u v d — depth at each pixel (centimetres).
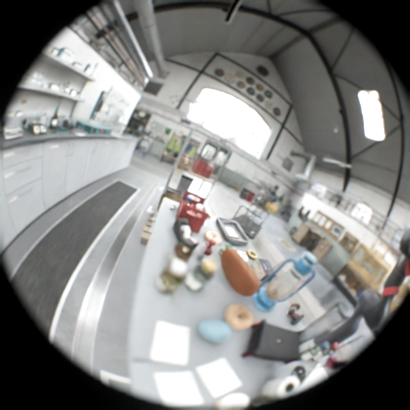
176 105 650.7
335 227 311.3
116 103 177.1
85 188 140.0
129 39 69.9
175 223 52.7
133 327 12.2
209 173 213.3
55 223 61.6
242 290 32.9
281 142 861.5
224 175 874.1
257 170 907.5
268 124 798.7
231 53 539.0
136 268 95.6
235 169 873.3
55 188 66.8
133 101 239.7
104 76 95.8
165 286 22.9
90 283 51.4
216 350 13.0
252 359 10.2
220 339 14.4
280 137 845.3
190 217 57.0
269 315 26.9
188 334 16.1
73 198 107.3
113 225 124.8
